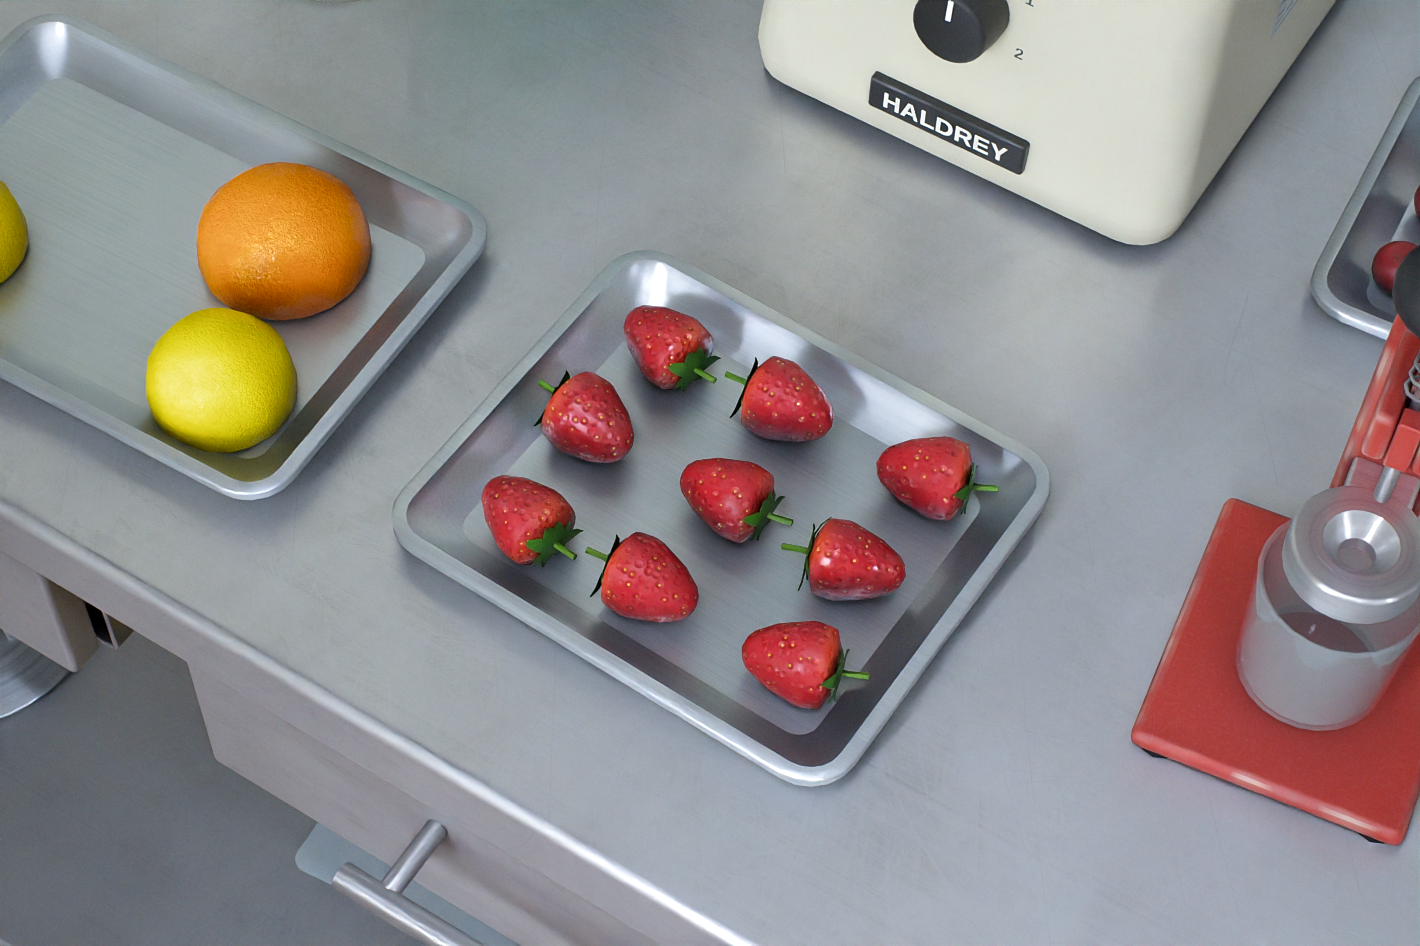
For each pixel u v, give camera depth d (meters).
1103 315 1.025
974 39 0.975
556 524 0.934
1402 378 0.794
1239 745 0.901
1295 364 1.013
